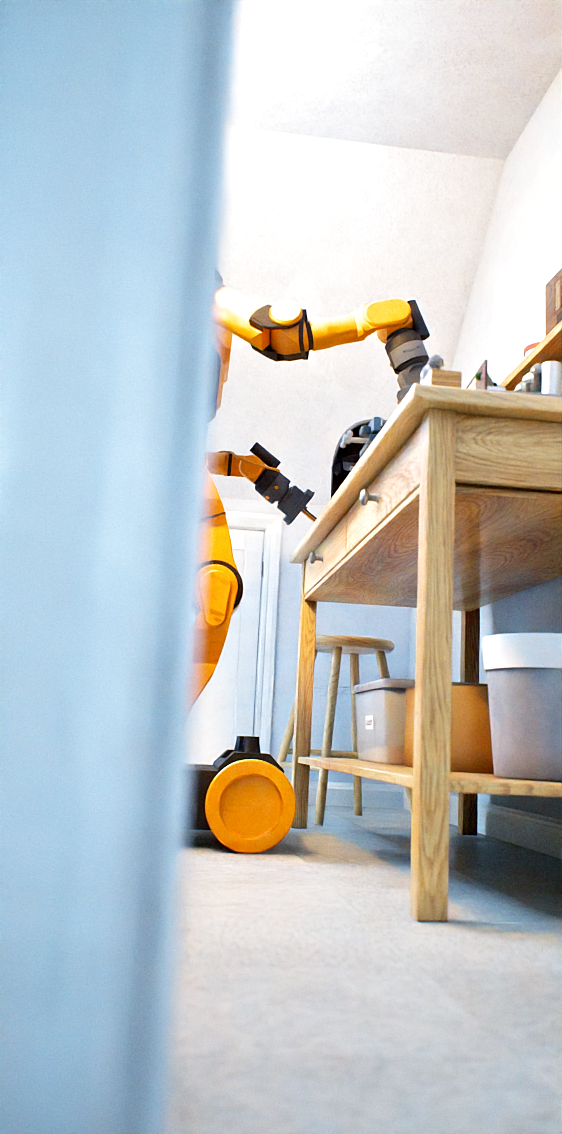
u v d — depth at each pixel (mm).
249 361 3574
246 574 3921
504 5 2494
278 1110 658
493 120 2953
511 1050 817
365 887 1692
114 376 289
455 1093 707
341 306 3451
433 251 3336
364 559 2174
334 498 2183
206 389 335
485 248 3302
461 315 3494
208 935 1220
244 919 1338
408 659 3942
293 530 3978
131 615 277
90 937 260
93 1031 256
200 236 345
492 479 1538
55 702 270
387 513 1803
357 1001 945
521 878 1913
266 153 3103
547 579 2312
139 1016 296
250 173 3140
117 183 302
